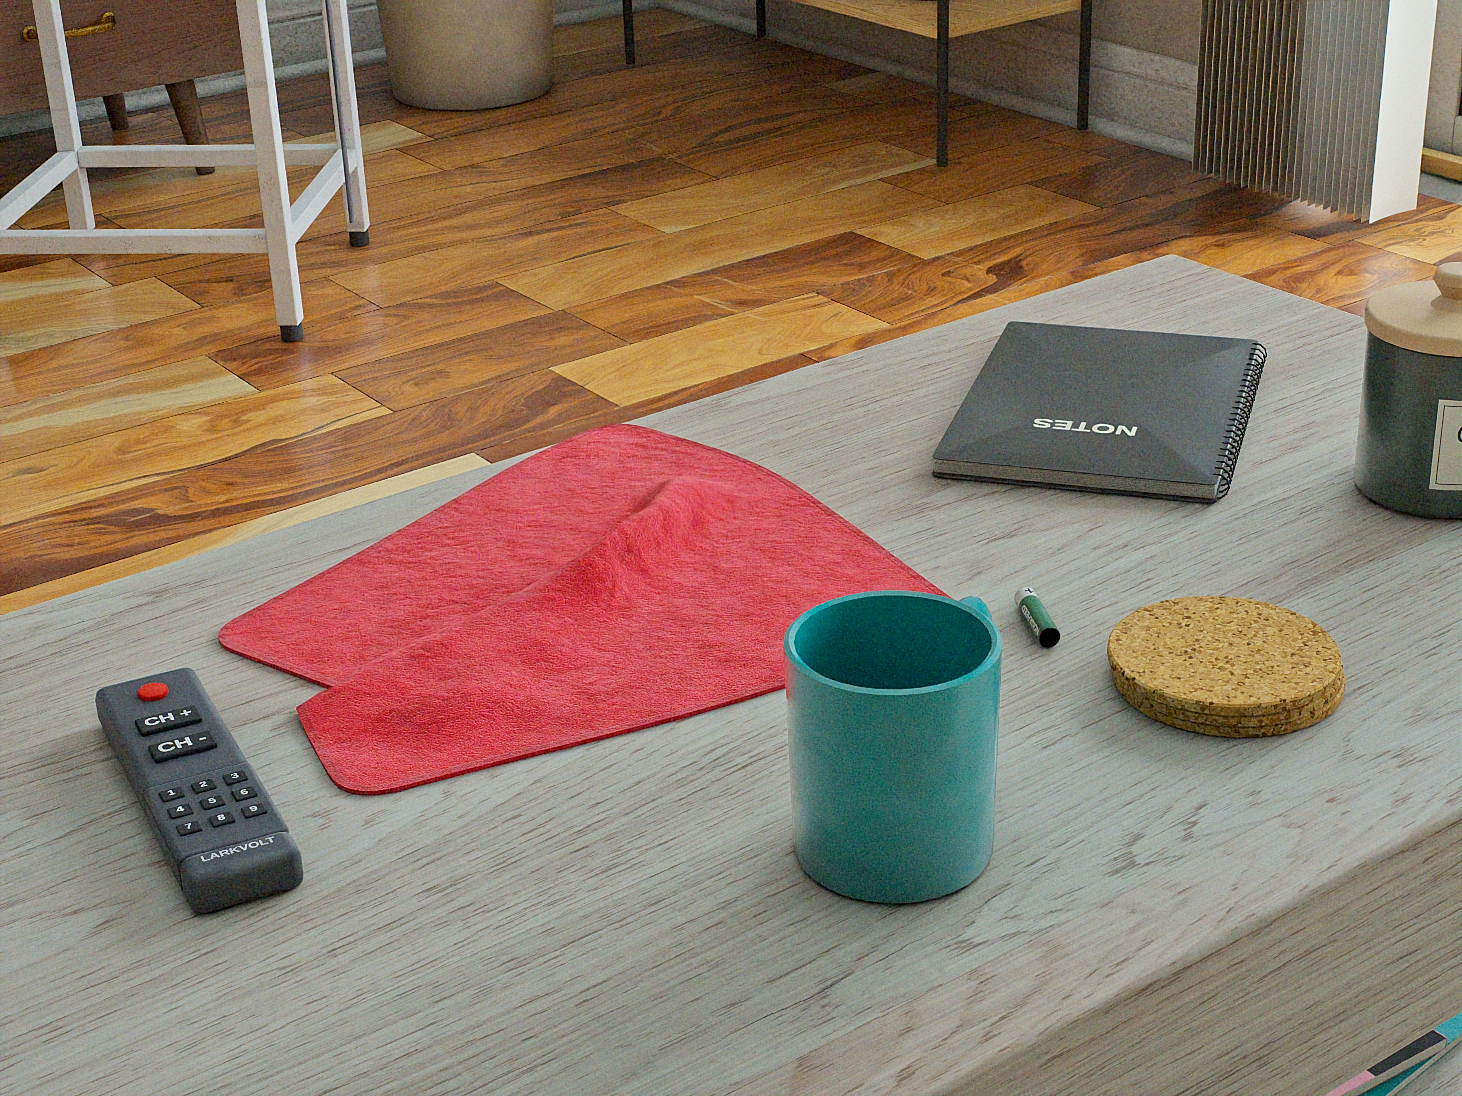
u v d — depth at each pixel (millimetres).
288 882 884
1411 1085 1217
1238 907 857
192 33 3171
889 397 1315
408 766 964
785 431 1276
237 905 880
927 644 896
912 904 866
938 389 1324
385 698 1007
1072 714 988
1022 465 1196
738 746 974
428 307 2773
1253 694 963
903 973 828
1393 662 1020
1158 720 979
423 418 2461
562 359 2603
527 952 847
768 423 1287
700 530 1154
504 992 826
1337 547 1124
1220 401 1264
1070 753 960
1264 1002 896
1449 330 1110
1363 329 1387
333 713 1000
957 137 3351
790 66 3752
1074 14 3351
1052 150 3276
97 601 1116
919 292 2763
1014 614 1072
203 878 867
